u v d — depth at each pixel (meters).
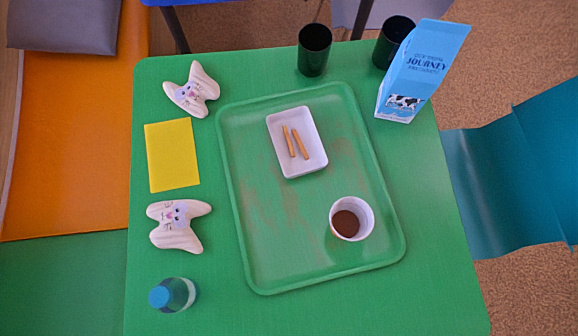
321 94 0.804
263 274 0.685
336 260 0.694
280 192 0.735
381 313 0.668
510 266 1.416
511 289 1.390
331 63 0.835
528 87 1.658
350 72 0.827
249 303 0.672
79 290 0.950
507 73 1.681
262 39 1.737
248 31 1.750
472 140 1.074
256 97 0.807
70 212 1.015
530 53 1.711
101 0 1.130
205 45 1.724
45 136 1.083
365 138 0.760
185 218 0.694
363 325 0.662
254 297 0.675
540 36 1.737
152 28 1.278
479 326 0.664
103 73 1.151
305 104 0.798
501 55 1.710
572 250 0.842
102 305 0.939
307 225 0.714
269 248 0.700
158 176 0.746
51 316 0.933
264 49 0.846
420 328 0.661
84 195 1.029
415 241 0.709
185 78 0.820
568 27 1.745
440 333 0.659
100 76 1.147
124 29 1.204
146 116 0.790
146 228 0.714
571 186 0.837
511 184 0.974
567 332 1.354
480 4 1.798
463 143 1.086
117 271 0.964
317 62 0.750
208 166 0.755
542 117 0.883
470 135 1.078
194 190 0.739
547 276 1.408
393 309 0.670
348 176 0.747
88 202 1.023
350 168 0.752
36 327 0.927
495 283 1.396
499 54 1.712
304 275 0.682
